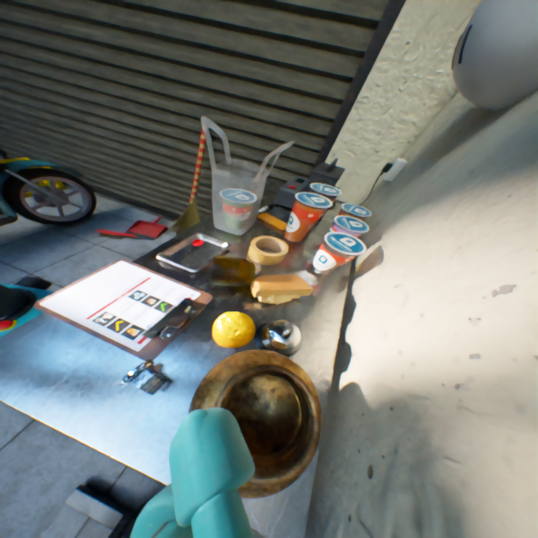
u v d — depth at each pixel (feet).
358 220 1.711
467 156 1.110
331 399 0.991
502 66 0.876
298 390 0.623
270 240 1.646
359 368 0.927
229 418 0.222
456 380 0.525
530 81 0.876
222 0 2.219
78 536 1.734
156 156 4.263
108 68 3.191
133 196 5.678
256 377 0.900
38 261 3.794
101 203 5.655
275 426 0.771
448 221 0.937
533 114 0.821
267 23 2.214
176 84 3.040
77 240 4.397
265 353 0.801
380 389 0.742
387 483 0.538
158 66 2.926
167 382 0.778
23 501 1.814
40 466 1.981
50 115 4.364
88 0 2.610
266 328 1.032
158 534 0.183
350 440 0.736
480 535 0.351
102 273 1.205
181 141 3.781
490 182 0.827
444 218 0.980
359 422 0.745
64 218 4.507
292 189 2.301
